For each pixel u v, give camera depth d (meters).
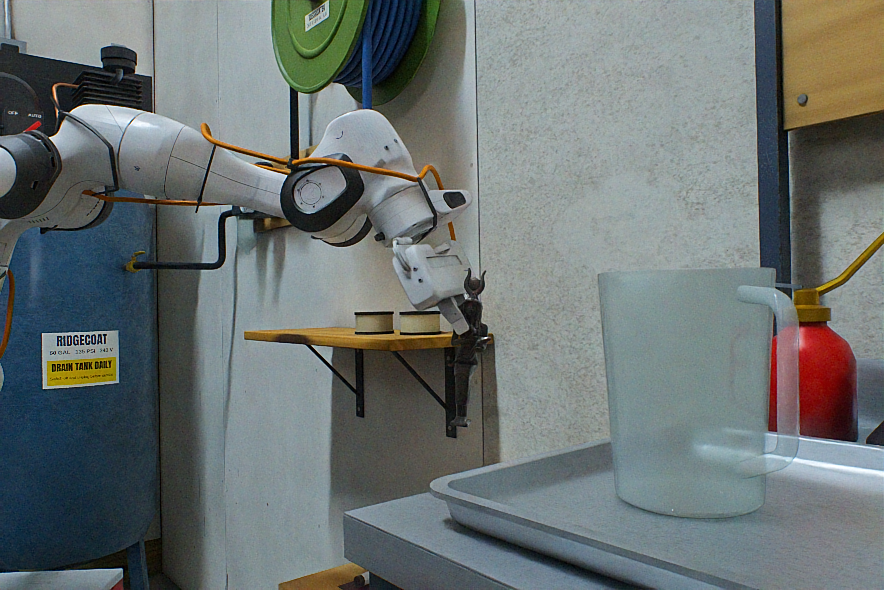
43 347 1.877
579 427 1.065
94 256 1.947
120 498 1.993
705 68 0.896
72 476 1.902
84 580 1.119
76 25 2.538
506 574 0.350
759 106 0.786
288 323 1.829
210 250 2.261
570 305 1.076
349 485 1.595
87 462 1.924
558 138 1.092
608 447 0.550
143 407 2.085
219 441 2.215
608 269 1.019
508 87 1.179
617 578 0.335
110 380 1.973
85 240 1.932
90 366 1.933
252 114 1.995
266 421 1.940
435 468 1.345
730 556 0.361
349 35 1.199
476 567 0.360
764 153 0.782
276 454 1.892
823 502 0.451
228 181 0.983
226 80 2.143
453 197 0.915
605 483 0.506
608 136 1.017
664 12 0.943
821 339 0.636
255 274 1.988
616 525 0.413
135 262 1.926
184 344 2.465
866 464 0.514
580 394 1.062
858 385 0.718
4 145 0.863
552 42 1.100
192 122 2.381
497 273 1.204
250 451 2.027
